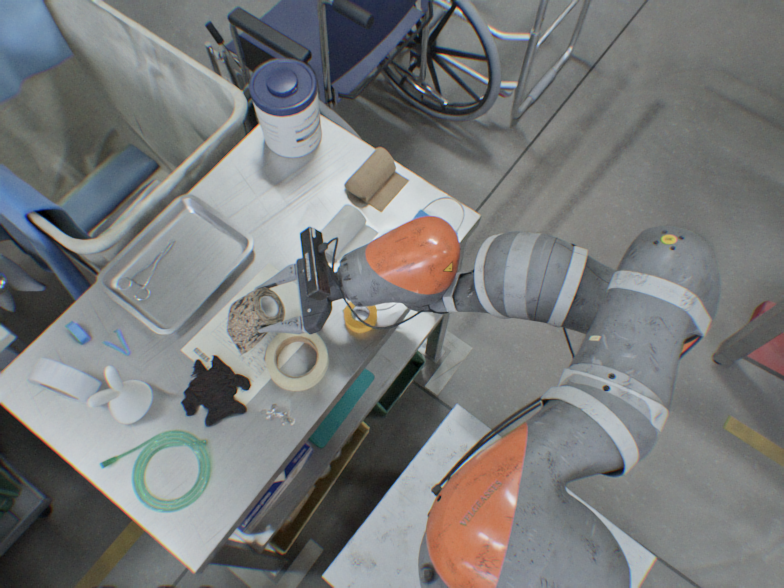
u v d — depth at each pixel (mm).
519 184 2404
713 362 2138
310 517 1935
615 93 2575
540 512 721
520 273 963
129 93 1925
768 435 2045
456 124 2509
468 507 739
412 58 2229
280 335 1220
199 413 1185
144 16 2709
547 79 2557
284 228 1339
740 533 1930
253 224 1342
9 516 1808
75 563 1881
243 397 1197
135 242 1289
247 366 1221
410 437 2031
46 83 1914
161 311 1260
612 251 2297
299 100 1270
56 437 1166
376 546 1117
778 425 2058
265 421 1180
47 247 1451
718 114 2538
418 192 1376
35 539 1906
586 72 2616
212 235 1327
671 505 1959
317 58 1995
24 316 2179
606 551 717
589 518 740
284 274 1170
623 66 2629
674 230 868
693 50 2664
